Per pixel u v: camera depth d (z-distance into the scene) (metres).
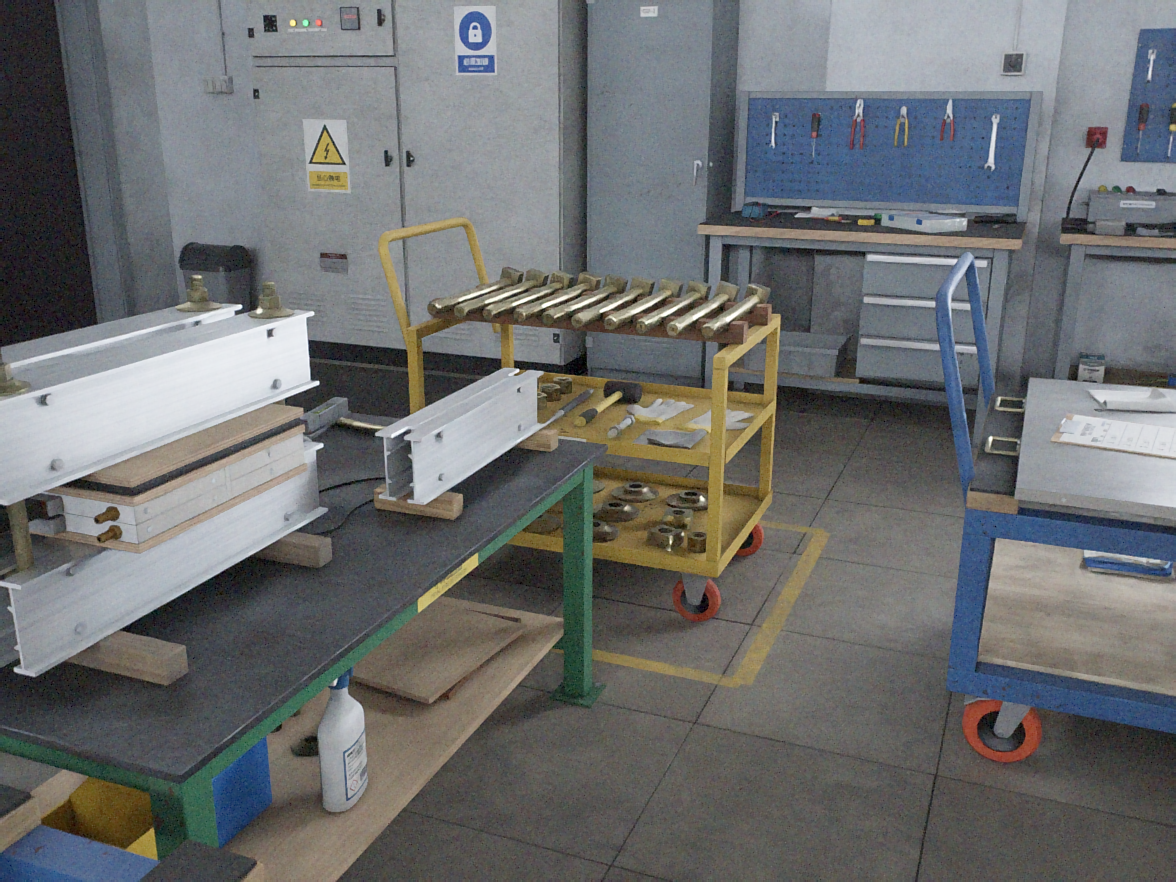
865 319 4.318
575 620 2.441
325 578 1.716
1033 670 2.163
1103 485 2.013
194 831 1.298
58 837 1.154
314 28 5.099
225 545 1.668
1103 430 2.326
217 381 1.610
